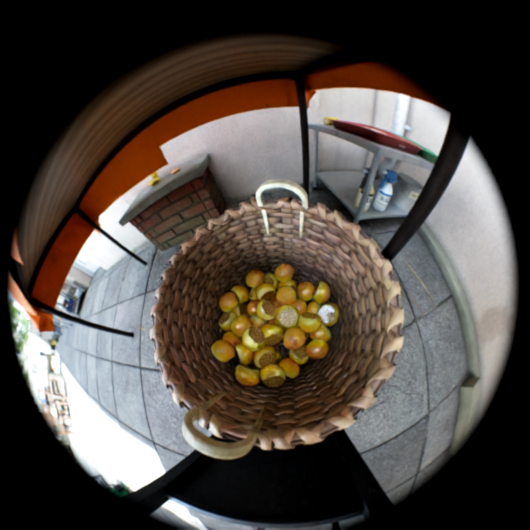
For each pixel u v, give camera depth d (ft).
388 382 1.030
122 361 1.807
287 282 1.553
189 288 1.141
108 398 1.460
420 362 0.961
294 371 1.088
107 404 1.386
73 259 0.938
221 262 1.357
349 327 1.017
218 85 0.424
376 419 0.865
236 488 0.302
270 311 1.356
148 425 1.209
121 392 1.517
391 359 0.438
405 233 0.505
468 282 0.734
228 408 0.654
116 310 2.448
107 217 1.966
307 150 1.282
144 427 1.183
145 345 1.853
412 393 0.832
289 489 0.278
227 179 2.380
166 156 1.537
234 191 2.682
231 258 1.412
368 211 1.537
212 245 1.174
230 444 0.308
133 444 0.948
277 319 1.285
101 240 2.394
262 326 1.299
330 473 0.339
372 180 0.979
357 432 0.863
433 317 1.102
